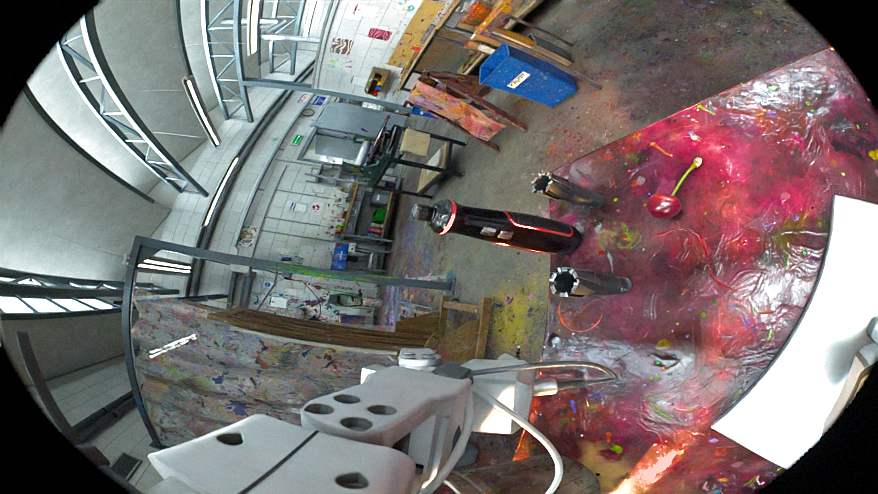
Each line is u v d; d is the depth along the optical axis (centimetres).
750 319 8.7
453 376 8.0
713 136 12.5
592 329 19.9
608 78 103.7
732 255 11.1
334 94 384.4
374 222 481.7
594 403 16.0
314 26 454.0
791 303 6.3
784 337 5.9
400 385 6.8
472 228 20.5
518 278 145.7
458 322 191.5
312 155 655.8
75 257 145.9
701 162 13.8
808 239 6.0
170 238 346.7
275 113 475.4
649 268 17.0
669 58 66.3
